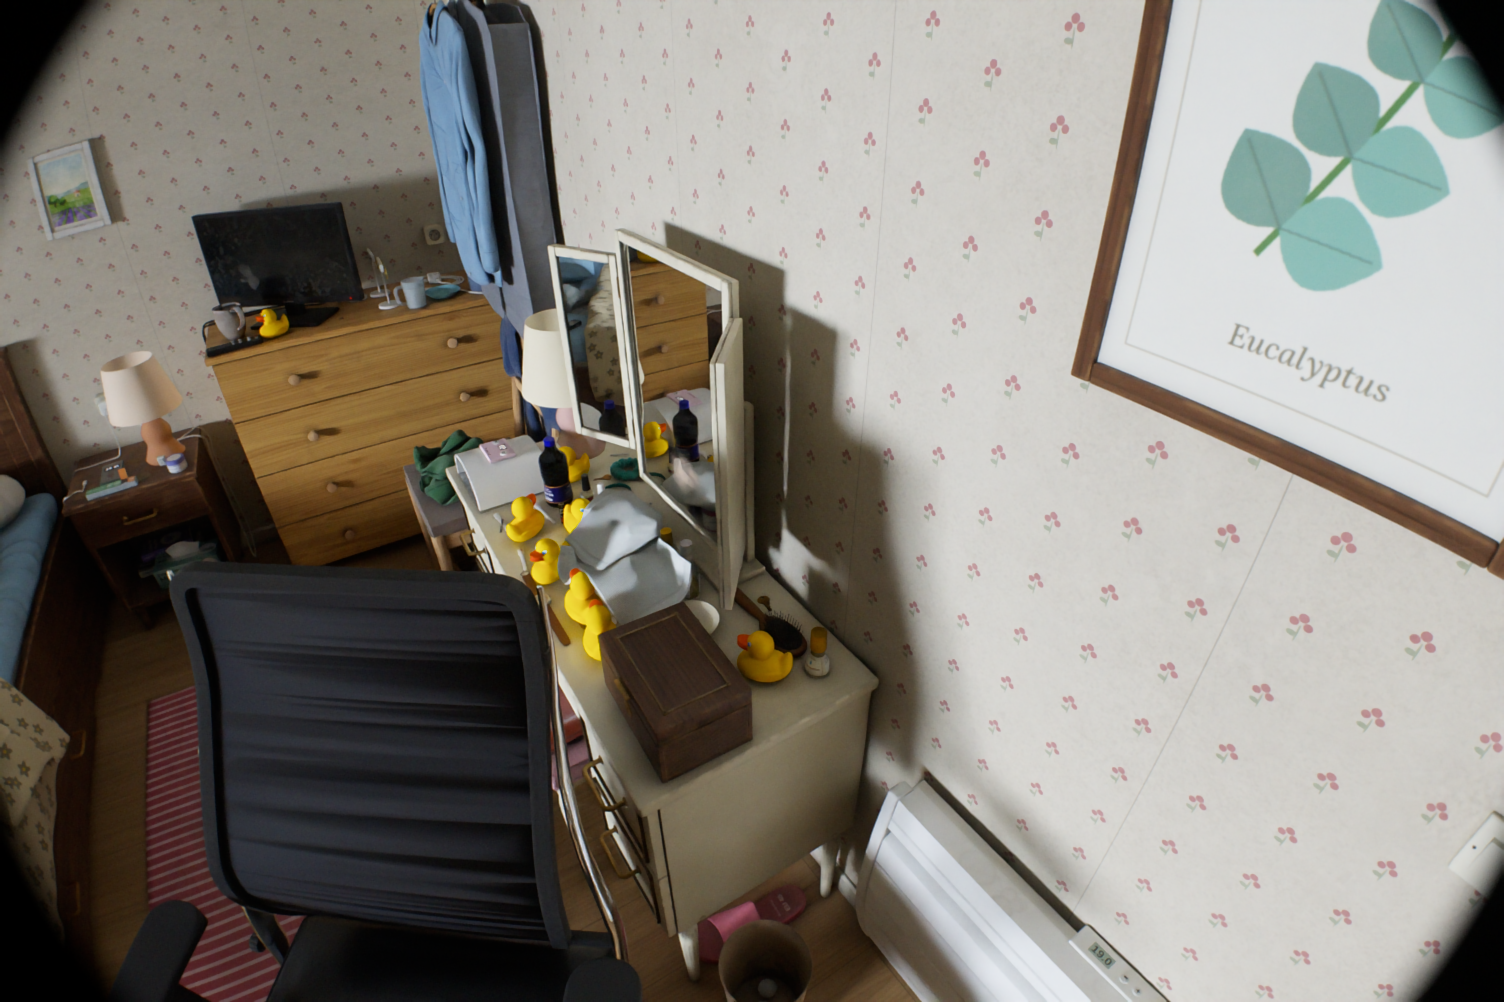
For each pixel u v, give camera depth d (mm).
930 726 1127
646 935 1528
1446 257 417
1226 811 706
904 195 836
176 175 2035
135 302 2123
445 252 2631
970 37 689
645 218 1425
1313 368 518
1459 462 446
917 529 1006
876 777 1327
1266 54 471
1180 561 678
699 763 1037
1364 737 563
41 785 1401
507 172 1705
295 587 722
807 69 903
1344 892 606
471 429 2582
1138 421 674
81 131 1814
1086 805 882
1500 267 388
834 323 1021
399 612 740
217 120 2033
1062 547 799
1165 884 803
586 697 1152
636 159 1380
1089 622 797
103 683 2073
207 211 2134
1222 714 682
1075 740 868
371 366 2287
